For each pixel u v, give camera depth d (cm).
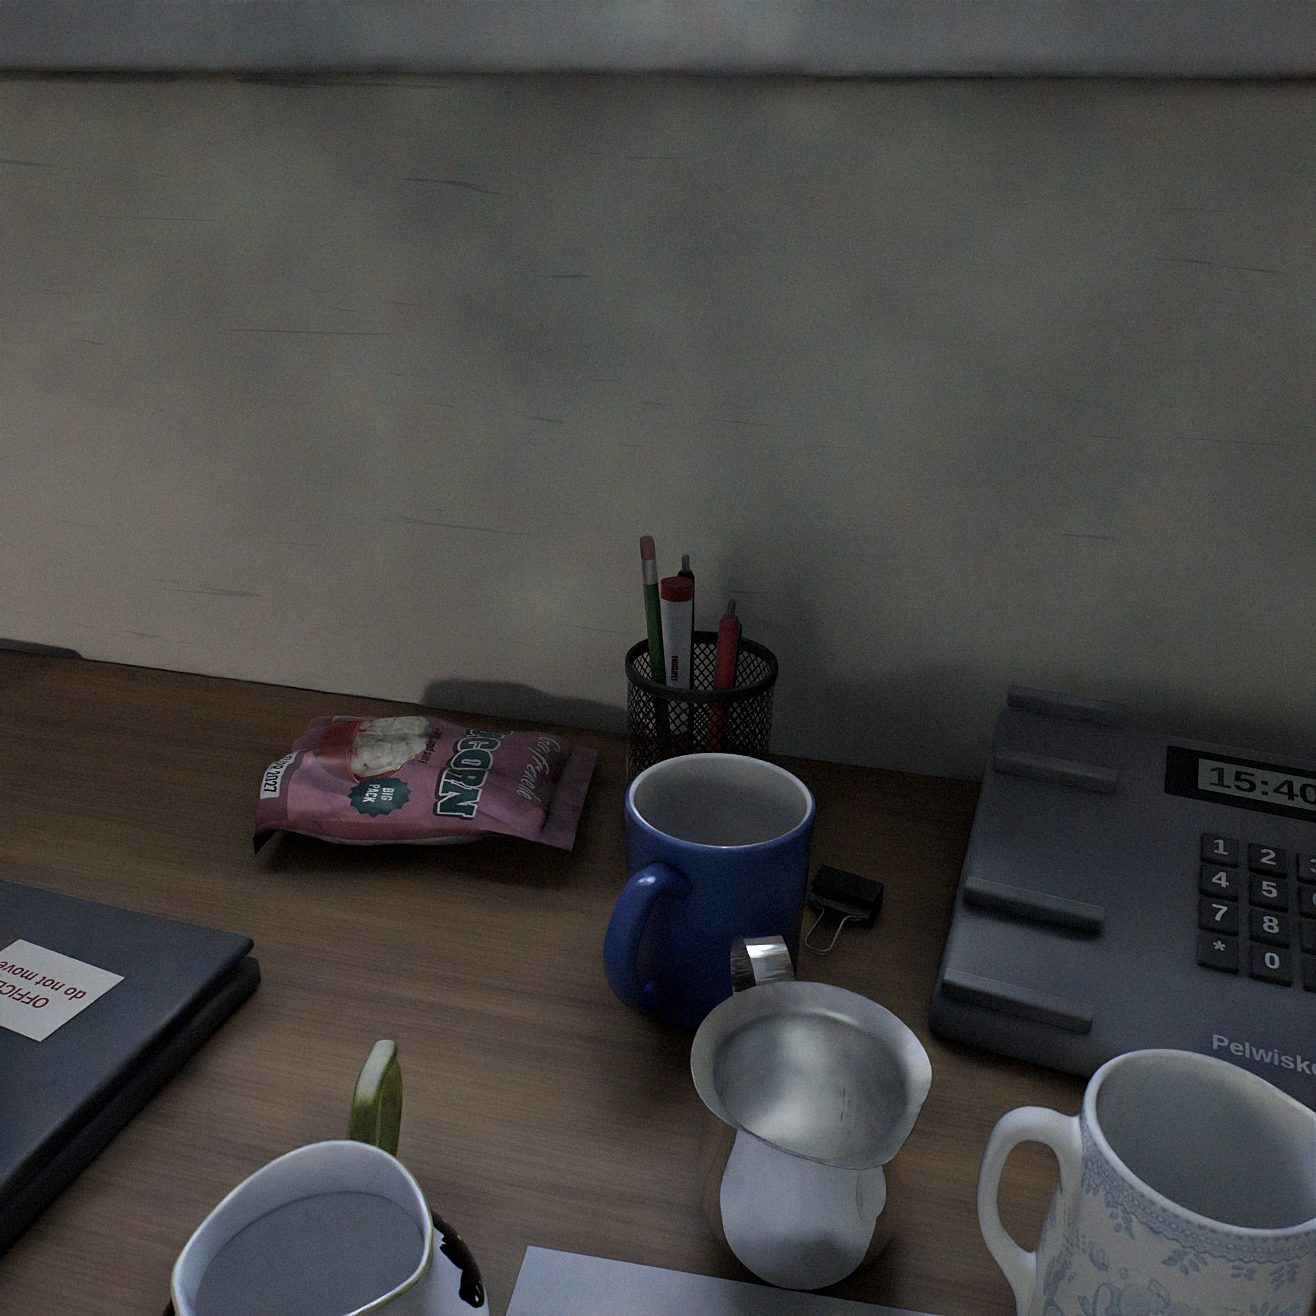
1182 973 46.3
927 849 60.2
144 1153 40.5
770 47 51.3
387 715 73.4
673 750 60.7
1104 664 62.9
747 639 61.4
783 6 50.5
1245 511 57.9
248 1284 33.5
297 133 62.1
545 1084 44.0
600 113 57.9
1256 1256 26.7
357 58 55.9
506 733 65.6
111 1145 40.8
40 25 59.1
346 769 58.7
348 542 71.7
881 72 51.5
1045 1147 41.7
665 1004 45.1
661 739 56.9
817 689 67.8
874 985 49.9
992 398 58.8
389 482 69.3
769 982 38.9
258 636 76.4
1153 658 62.1
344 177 62.4
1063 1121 30.6
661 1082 44.3
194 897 54.7
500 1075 44.4
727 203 58.1
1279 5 46.1
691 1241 37.7
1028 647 63.6
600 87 57.4
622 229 59.9
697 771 49.7
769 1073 40.0
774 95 55.6
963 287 57.0
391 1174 31.4
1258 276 53.6
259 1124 41.9
